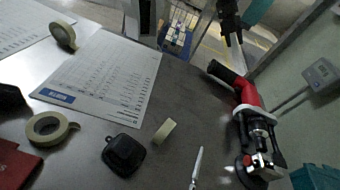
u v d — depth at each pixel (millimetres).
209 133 380
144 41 685
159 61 489
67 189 222
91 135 280
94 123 295
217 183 307
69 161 244
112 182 246
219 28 3247
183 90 445
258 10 3541
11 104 265
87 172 243
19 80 296
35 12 428
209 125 396
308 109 1072
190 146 338
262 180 326
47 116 255
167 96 408
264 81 1603
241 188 318
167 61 508
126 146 260
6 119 249
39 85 301
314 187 503
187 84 469
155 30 705
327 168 578
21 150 231
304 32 1352
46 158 236
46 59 347
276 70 1500
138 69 431
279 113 1284
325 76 932
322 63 980
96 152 265
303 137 1034
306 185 531
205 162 326
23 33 368
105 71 384
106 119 307
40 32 389
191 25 2803
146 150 298
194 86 475
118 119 316
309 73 1038
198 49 2309
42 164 230
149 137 317
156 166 286
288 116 1196
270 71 1574
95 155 262
